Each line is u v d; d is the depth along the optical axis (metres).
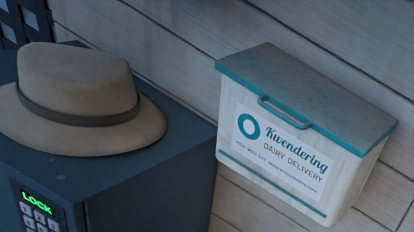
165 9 0.943
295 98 0.734
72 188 0.788
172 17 0.946
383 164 0.917
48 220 0.827
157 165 0.901
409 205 0.942
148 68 1.052
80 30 1.078
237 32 0.896
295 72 0.794
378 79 0.818
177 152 0.943
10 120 0.823
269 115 0.751
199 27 0.929
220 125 0.815
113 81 0.843
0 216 0.904
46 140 0.826
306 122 0.716
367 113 0.784
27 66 0.797
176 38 0.971
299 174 0.795
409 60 0.776
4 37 1.328
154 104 1.013
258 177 0.847
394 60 0.787
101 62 0.862
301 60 0.867
